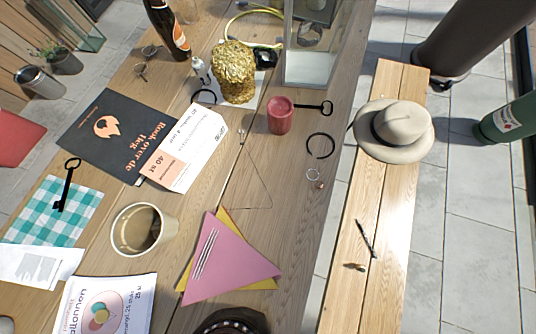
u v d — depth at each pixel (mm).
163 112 493
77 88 1500
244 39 567
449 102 1369
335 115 476
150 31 589
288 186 421
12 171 1288
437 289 1005
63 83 1520
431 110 1348
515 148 1241
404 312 977
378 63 902
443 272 1029
